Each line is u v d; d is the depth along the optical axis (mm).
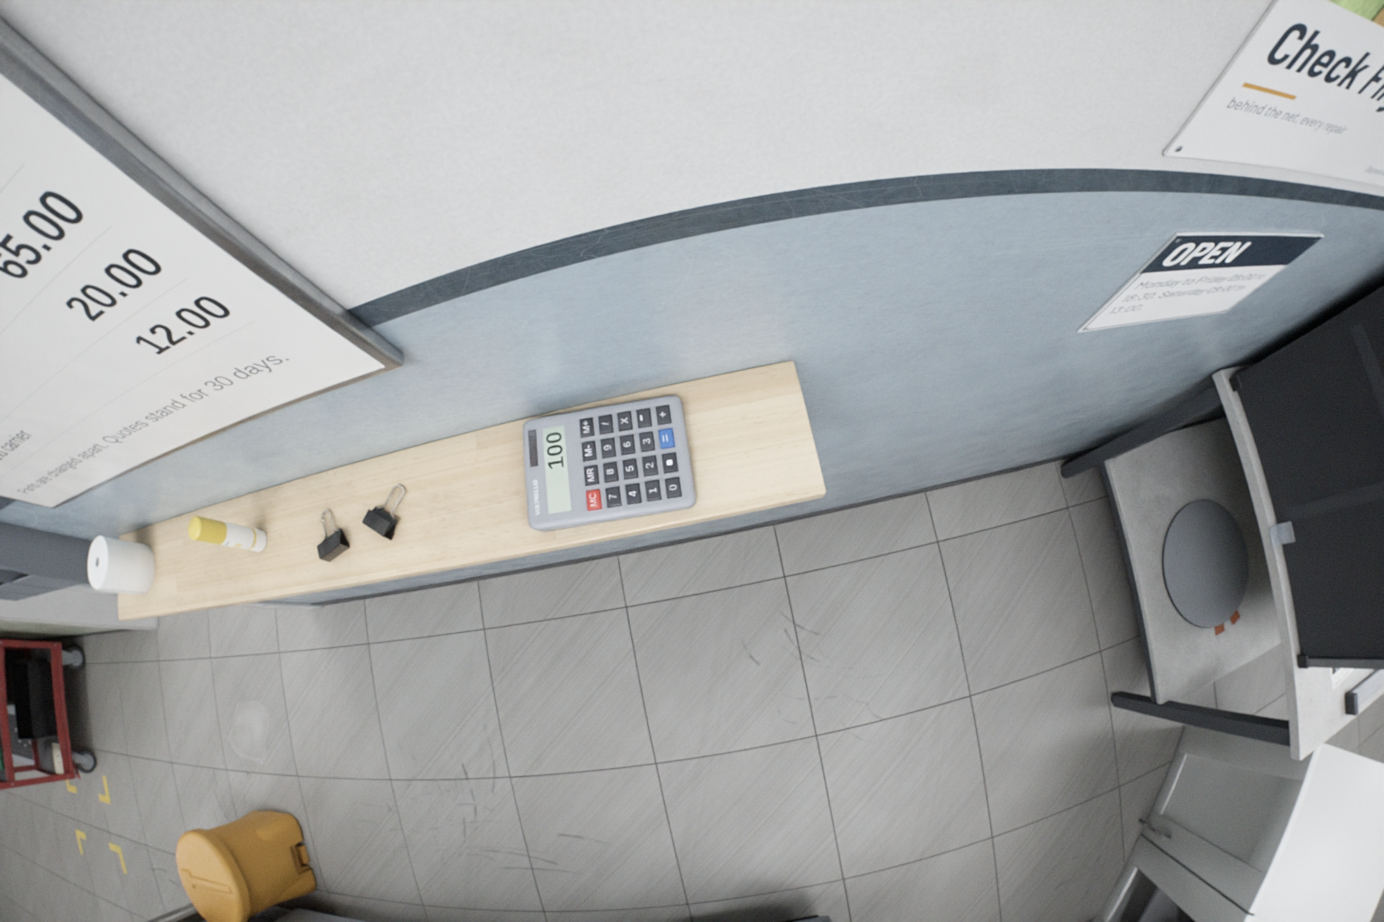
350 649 1526
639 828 1359
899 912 1246
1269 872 579
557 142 210
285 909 1206
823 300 395
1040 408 844
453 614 1534
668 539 1439
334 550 463
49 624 1140
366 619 1546
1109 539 1453
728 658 1461
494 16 143
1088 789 1281
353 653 1522
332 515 486
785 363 489
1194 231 341
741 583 1506
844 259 345
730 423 479
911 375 584
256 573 478
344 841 1368
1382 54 124
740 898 1292
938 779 1337
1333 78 154
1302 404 630
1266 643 1099
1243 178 267
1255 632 1111
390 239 236
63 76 75
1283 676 1272
